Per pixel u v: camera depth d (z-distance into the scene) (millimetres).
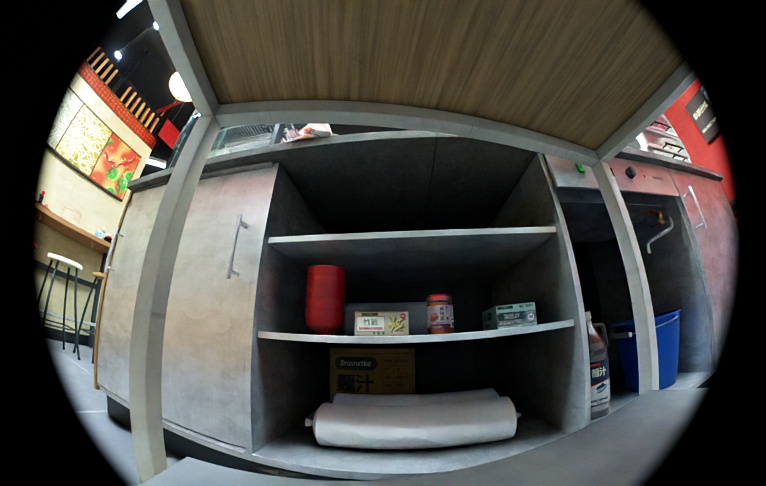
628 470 108
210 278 575
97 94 1192
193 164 358
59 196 1002
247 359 494
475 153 665
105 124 1385
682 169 567
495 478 179
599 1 194
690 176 561
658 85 287
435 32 312
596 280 1072
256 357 518
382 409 546
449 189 844
